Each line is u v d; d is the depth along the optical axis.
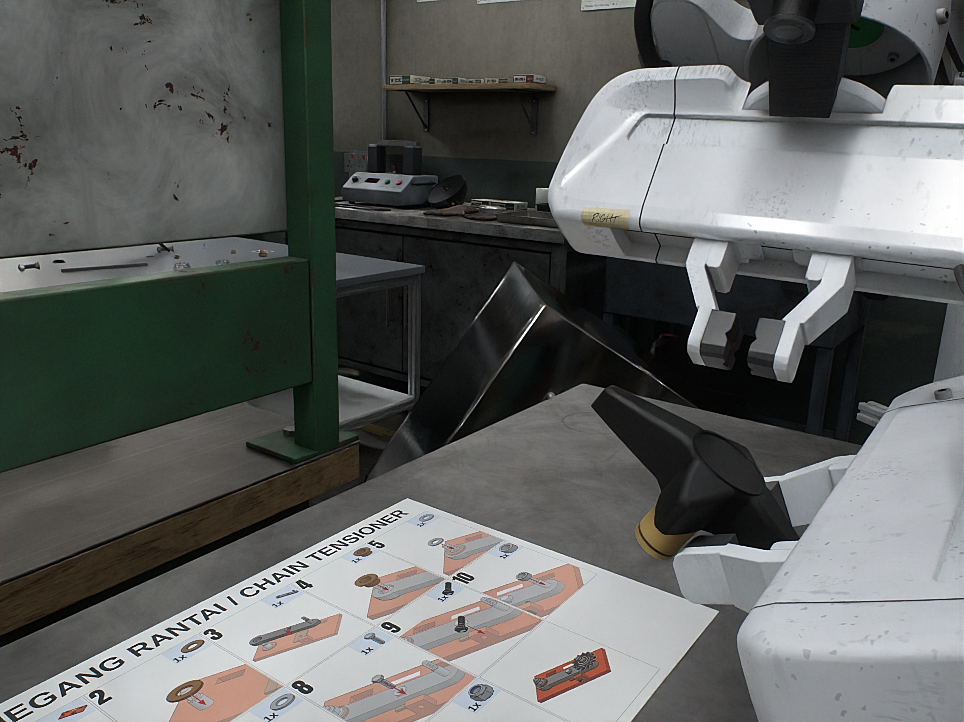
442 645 0.466
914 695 0.161
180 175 0.606
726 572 0.252
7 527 0.588
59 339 0.525
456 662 0.451
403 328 3.249
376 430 3.230
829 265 0.294
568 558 0.567
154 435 0.771
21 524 0.593
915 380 2.793
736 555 0.245
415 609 0.500
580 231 0.355
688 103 0.341
